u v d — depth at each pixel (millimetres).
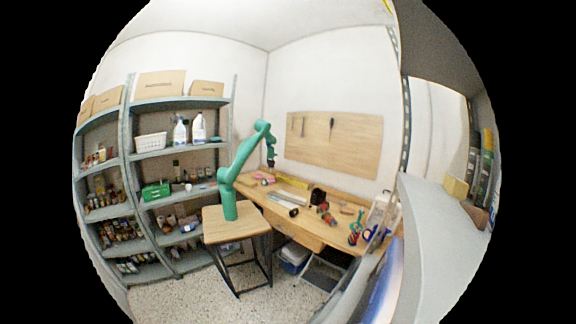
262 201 1034
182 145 781
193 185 1028
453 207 76
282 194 1141
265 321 566
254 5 437
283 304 776
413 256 54
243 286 933
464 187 75
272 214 964
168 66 599
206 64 911
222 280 939
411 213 105
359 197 1002
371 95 791
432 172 469
